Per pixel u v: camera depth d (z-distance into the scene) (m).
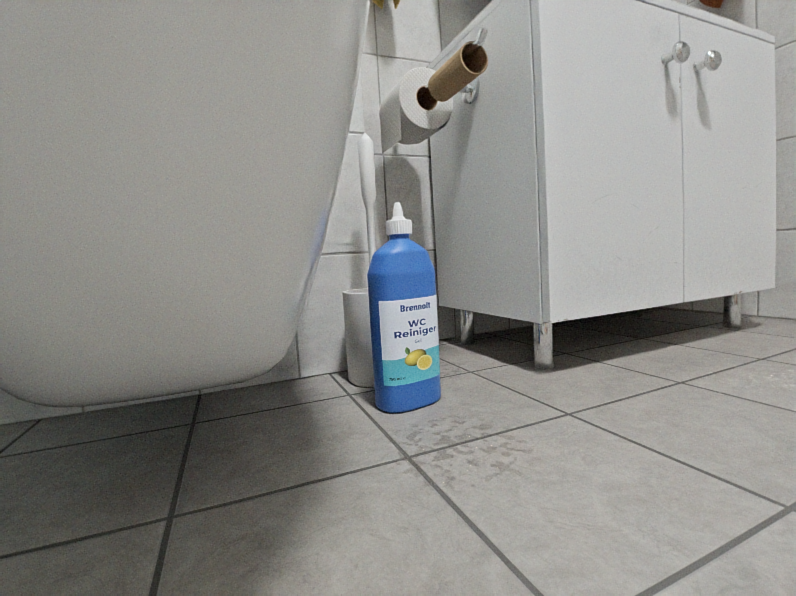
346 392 0.570
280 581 0.232
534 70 0.543
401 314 0.472
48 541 0.275
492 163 0.646
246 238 0.212
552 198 0.548
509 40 0.581
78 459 0.402
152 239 0.184
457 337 0.903
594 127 0.571
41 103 0.136
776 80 0.842
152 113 0.152
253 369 0.316
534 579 0.223
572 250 0.567
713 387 0.495
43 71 0.131
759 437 0.361
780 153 0.850
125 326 0.214
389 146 0.713
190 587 0.230
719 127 0.683
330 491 0.324
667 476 0.313
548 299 0.558
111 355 0.229
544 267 0.560
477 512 0.286
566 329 0.916
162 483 0.349
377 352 0.483
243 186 0.193
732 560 0.223
